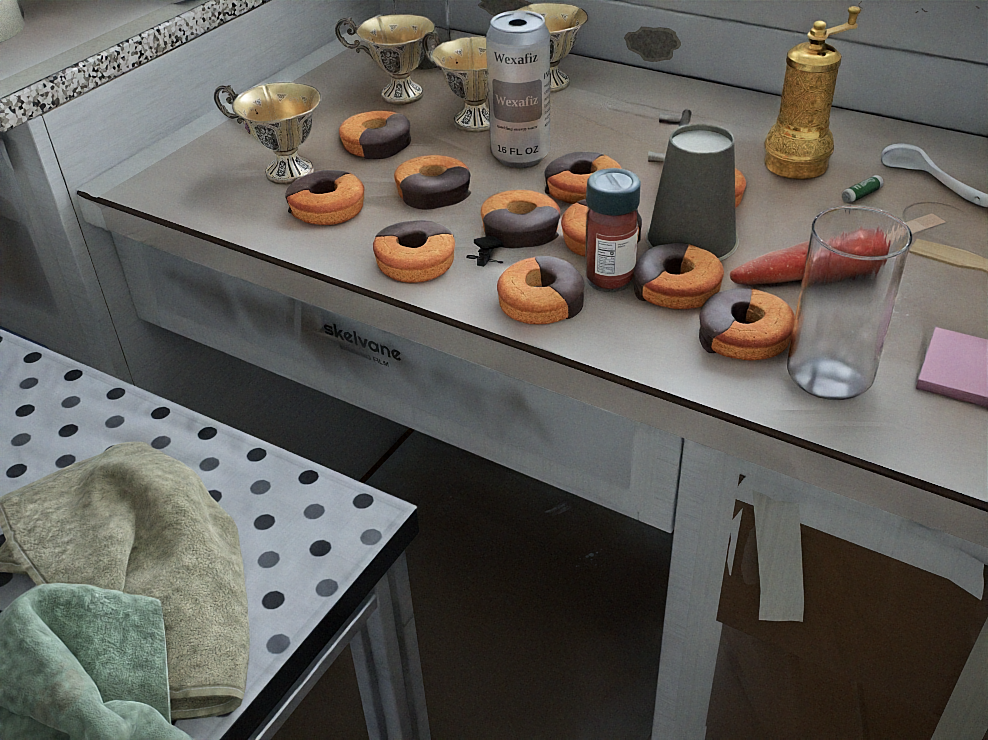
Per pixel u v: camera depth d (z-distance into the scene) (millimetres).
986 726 902
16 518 851
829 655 956
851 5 1160
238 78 1310
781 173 1104
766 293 903
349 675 1564
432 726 1493
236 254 1051
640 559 1715
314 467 895
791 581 920
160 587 755
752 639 1003
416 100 1282
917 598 859
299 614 775
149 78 1189
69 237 1162
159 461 862
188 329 1230
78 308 1242
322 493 871
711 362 873
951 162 1117
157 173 1164
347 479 882
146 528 807
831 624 930
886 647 910
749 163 1133
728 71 1280
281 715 783
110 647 716
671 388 849
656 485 953
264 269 1040
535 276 950
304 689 802
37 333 1339
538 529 1773
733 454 844
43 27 1185
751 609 976
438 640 1606
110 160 1177
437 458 1916
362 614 850
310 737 1487
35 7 1235
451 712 1509
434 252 970
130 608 729
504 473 1880
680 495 944
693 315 924
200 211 1096
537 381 919
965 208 1045
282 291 1045
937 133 1169
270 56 1348
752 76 1267
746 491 892
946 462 773
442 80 1328
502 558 1727
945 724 927
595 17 1334
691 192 949
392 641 917
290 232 1057
